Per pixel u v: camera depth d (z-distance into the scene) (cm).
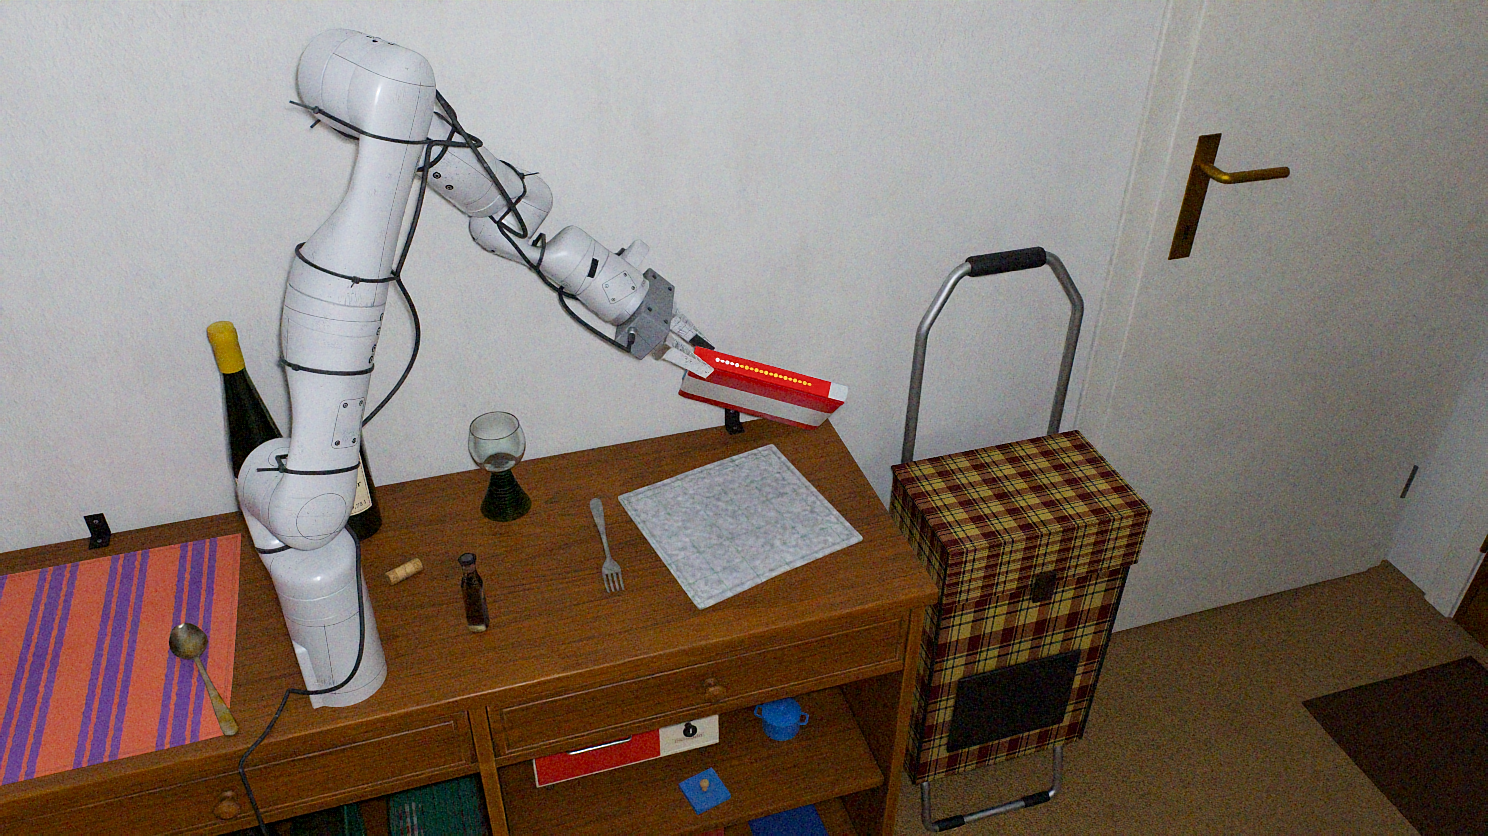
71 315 140.3
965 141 164.9
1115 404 201.7
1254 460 222.4
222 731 129.4
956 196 169.8
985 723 190.1
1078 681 192.8
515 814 168.9
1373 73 177.1
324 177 140.1
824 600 147.5
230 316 146.5
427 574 150.8
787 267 167.8
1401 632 243.1
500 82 140.1
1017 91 162.8
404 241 147.8
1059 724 198.5
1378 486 239.9
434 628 142.9
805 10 146.6
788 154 157.5
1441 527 245.7
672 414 176.7
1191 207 180.8
